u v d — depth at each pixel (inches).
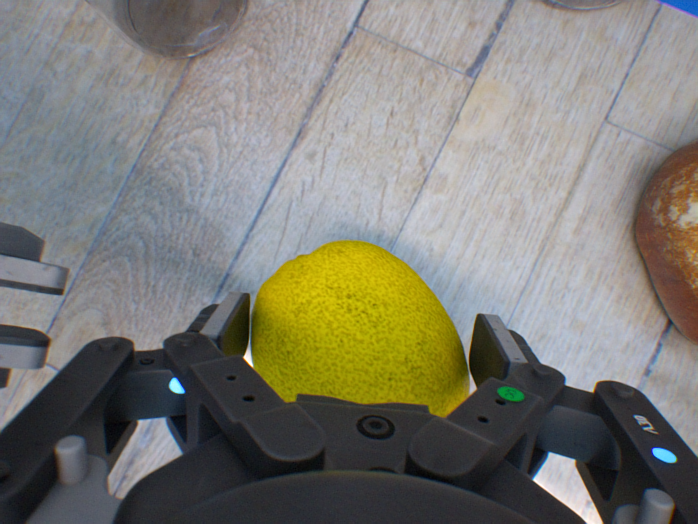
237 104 9.39
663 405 8.70
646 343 8.79
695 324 7.88
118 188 9.35
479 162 9.14
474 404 4.31
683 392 8.70
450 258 9.03
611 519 4.54
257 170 9.28
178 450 8.94
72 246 9.29
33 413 4.05
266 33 9.48
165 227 9.26
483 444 3.65
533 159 9.11
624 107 9.13
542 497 3.66
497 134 9.17
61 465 3.71
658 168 9.02
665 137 9.06
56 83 9.55
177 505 3.33
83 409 4.15
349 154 9.24
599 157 9.07
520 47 9.28
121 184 9.35
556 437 5.23
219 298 9.12
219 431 4.74
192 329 6.06
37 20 9.66
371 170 9.20
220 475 3.61
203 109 9.41
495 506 2.25
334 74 9.37
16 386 9.13
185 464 3.69
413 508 2.08
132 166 9.37
